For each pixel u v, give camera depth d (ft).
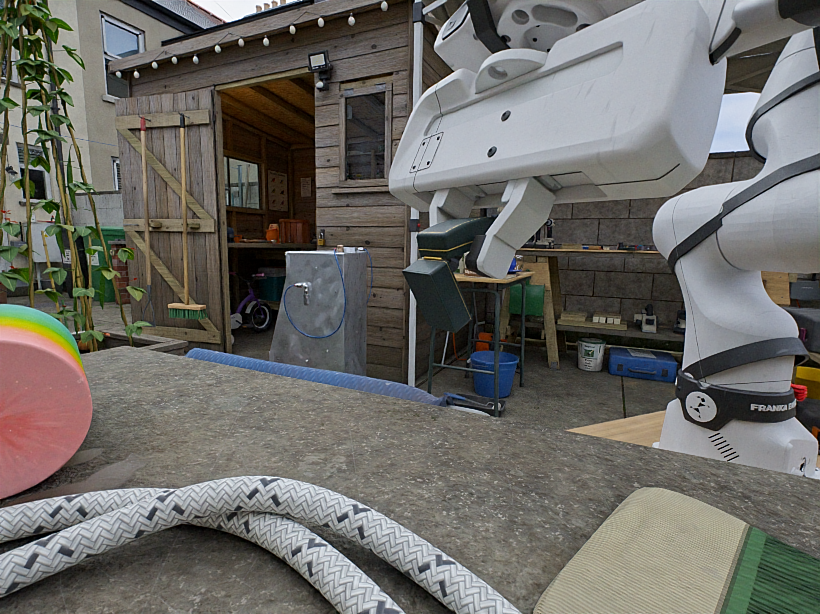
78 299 19.997
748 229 1.525
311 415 0.854
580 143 0.554
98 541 0.437
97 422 0.802
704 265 1.733
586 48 0.613
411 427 0.807
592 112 0.558
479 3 0.779
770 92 1.646
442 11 7.024
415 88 6.216
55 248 21.980
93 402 0.900
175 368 1.151
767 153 1.697
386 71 7.671
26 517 0.477
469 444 0.742
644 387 8.778
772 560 0.437
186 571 0.444
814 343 5.633
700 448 1.717
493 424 0.827
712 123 0.523
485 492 0.598
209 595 0.415
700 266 1.742
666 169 0.506
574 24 0.720
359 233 8.344
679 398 1.818
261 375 1.105
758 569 0.425
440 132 0.883
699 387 1.712
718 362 1.644
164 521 0.460
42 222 21.976
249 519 0.479
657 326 9.481
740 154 10.360
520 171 0.644
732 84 9.737
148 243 10.033
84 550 0.431
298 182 16.013
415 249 6.553
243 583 0.430
